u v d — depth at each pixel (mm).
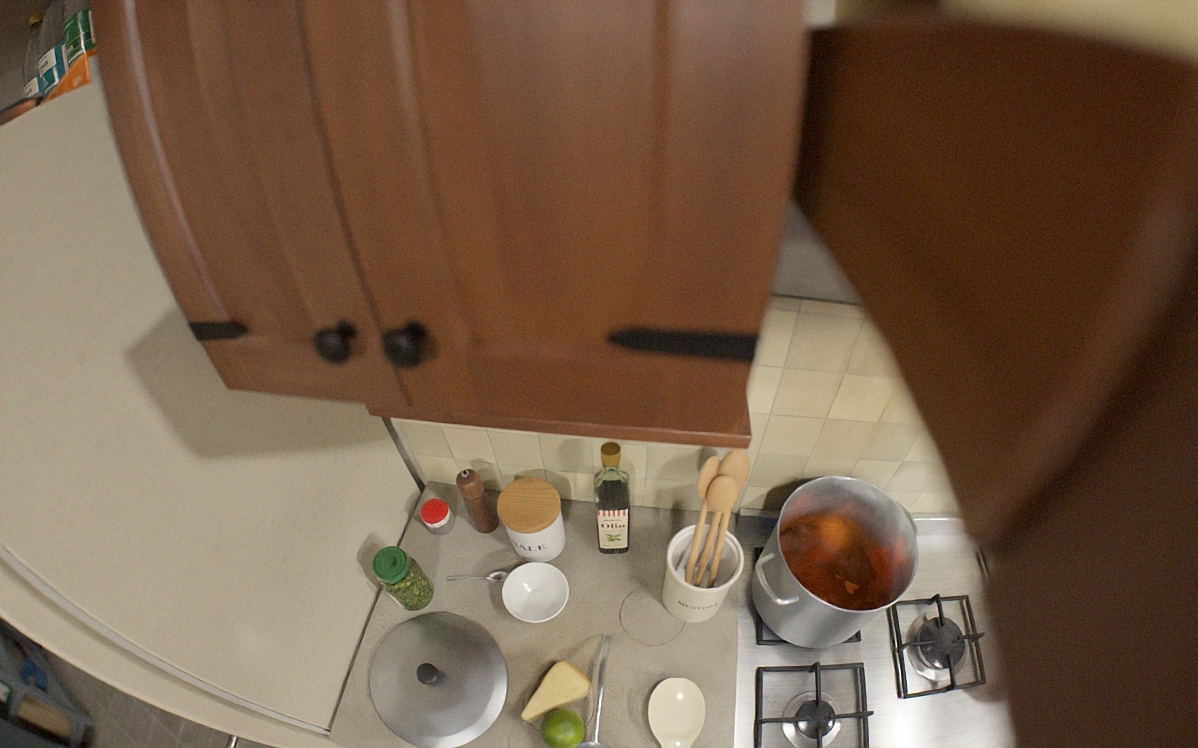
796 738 603
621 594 801
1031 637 56
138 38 139
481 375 340
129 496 291
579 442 828
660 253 256
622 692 662
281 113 202
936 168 102
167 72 165
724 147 206
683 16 161
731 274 257
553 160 224
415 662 664
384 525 842
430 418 668
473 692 636
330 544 665
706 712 628
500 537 895
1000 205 75
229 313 338
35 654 809
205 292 313
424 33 179
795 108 184
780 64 170
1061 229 56
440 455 922
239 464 469
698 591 645
